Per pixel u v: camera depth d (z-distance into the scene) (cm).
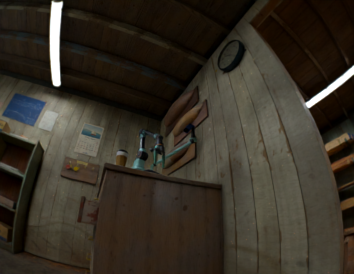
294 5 108.4
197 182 93.9
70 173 168.2
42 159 158.5
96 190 176.2
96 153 196.2
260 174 77.4
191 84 194.6
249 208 76.6
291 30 124.8
